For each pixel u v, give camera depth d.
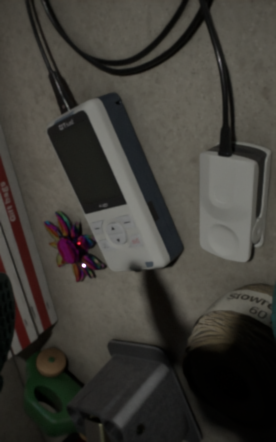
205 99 0.249
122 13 0.259
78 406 0.363
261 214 0.248
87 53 0.289
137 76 0.271
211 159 0.231
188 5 0.231
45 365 0.487
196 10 0.229
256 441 0.353
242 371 0.229
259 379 0.226
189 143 0.269
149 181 0.293
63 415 0.462
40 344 0.535
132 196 0.282
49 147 0.357
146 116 0.281
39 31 0.307
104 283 0.392
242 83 0.231
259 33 0.214
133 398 0.349
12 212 0.409
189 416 0.384
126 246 0.302
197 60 0.241
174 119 0.268
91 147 0.281
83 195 0.307
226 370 0.291
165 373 0.369
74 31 0.288
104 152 0.275
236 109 0.239
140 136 0.291
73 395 0.480
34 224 0.423
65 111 0.299
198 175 0.275
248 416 0.242
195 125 0.260
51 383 0.486
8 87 0.357
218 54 0.209
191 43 0.239
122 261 0.312
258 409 0.235
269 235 0.261
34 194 0.401
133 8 0.252
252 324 0.237
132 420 0.340
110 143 0.274
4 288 0.135
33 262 0.438
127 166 0.281
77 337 0.468
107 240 0.312
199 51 0.238
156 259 0.291
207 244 0.263
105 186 0.288
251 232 0.242
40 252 0.439
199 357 0.247
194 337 0.252
